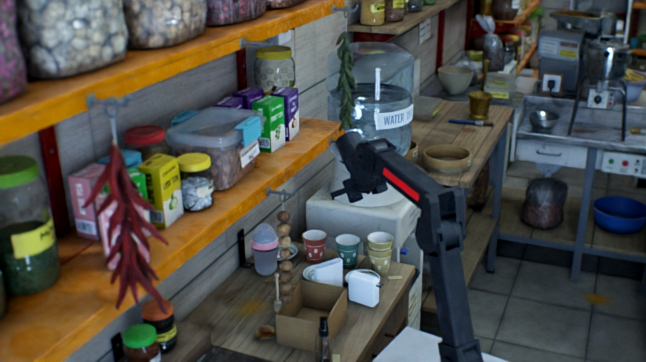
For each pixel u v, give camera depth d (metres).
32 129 0.889
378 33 2.567
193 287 1.798
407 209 2.162
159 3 1.179
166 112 1.584
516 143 3.444
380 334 1.811
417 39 3.429
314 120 1.966
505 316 3.278
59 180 1.274
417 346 1.609
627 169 3.229
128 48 1.198
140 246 1.191
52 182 1.258
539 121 3.377
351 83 1.811
